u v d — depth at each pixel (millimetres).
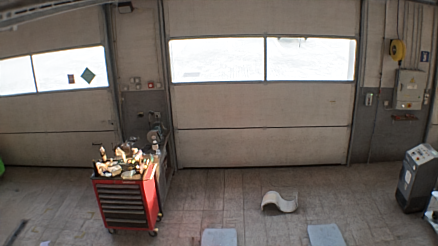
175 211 4911
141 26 4988
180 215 4822
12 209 4839
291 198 5084
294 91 5304
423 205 4346
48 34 4980
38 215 4742
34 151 5974
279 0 4697
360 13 4748
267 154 5806
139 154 3991
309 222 4532
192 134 5690
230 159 5871
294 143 5699
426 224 4148
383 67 5107
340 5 4669
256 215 4759
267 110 5460
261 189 5354
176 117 5565
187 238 4362
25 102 5526
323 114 5452
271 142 5705
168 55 5122
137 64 5256
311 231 4304
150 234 4367
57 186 5532
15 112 5621
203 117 5551
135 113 5624
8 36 4978
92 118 5624
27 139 5864
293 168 5888
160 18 4829
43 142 5875
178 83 5314
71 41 5037
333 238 4114
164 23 4960
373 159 5858
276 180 5569
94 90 5400
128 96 5496
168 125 5695
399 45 4555
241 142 5723
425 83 5171
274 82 5254
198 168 5969
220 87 5322
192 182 5620
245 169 5937
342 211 4686
